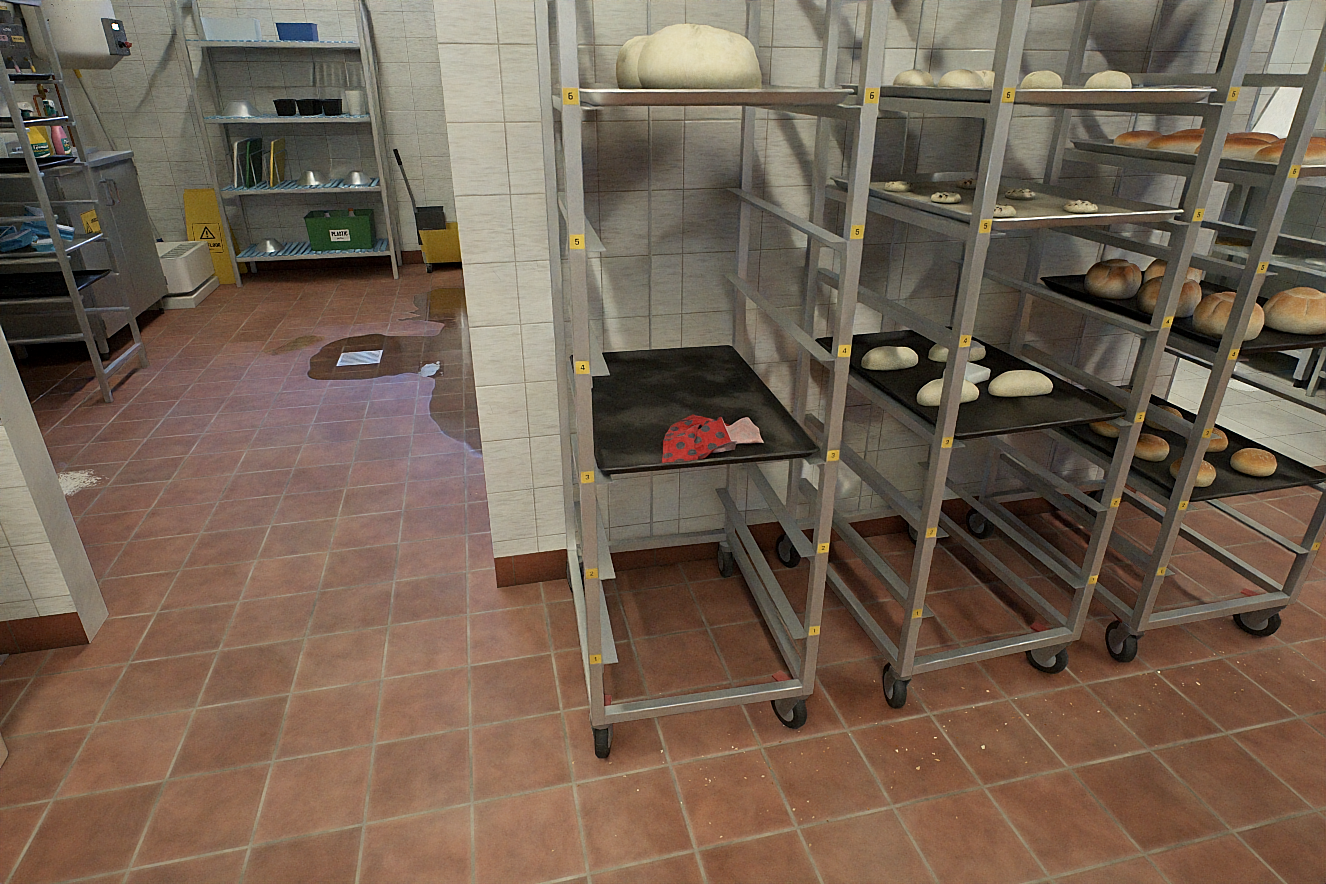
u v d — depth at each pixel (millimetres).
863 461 1813
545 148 1629
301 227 5470
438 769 1591
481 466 2811
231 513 2507
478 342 1851
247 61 4992
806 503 2282
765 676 1840
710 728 1693
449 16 1561
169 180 5163
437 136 5434
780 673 1694
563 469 1953
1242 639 1966
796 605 2085
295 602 2089
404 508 2540
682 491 2163
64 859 1407
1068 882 1374
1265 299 1860
